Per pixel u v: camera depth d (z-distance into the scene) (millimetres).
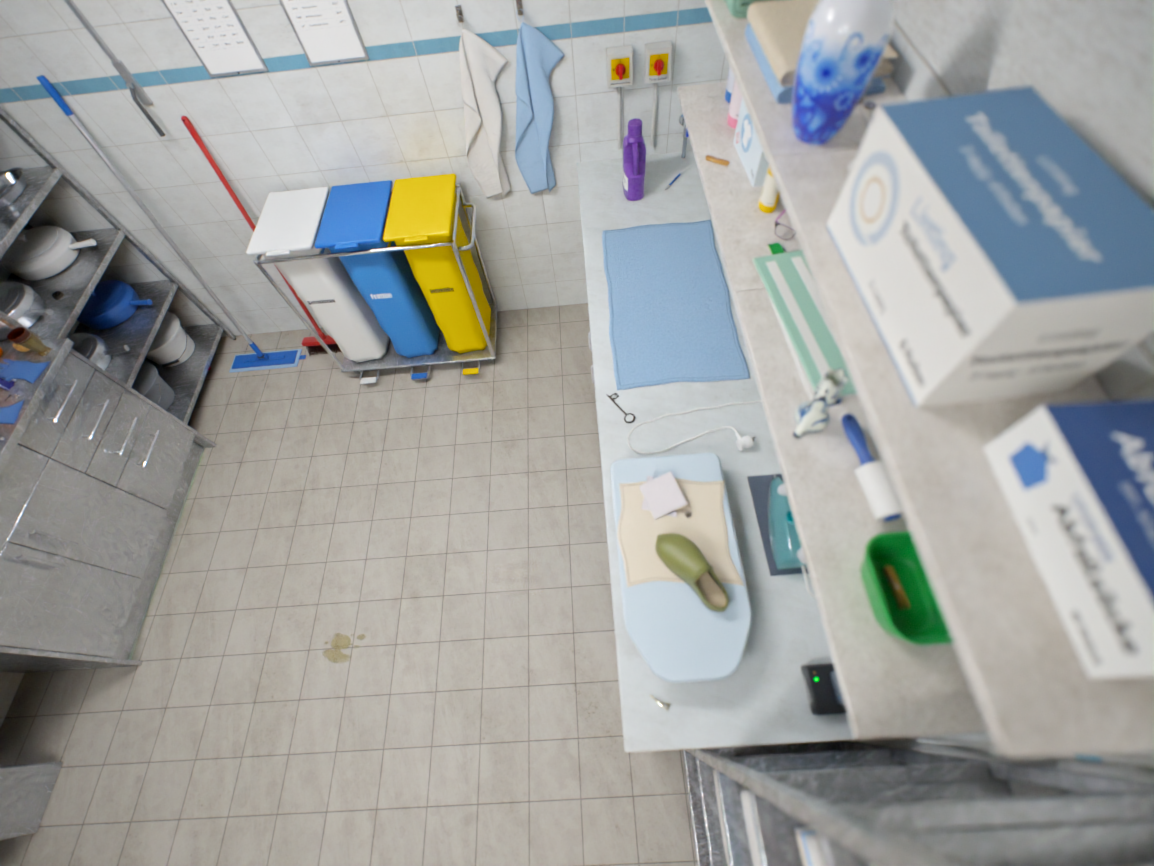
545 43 1881
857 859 563
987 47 796
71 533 2012
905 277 645
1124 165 611
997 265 513
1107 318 520
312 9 1771
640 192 2118
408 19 1816
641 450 1574
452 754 2005
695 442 1573
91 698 2212
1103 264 503
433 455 2676
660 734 1203
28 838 1976
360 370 2866
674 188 2175
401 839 1885
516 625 2225
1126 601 456
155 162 2220
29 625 1842
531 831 1867
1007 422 634
